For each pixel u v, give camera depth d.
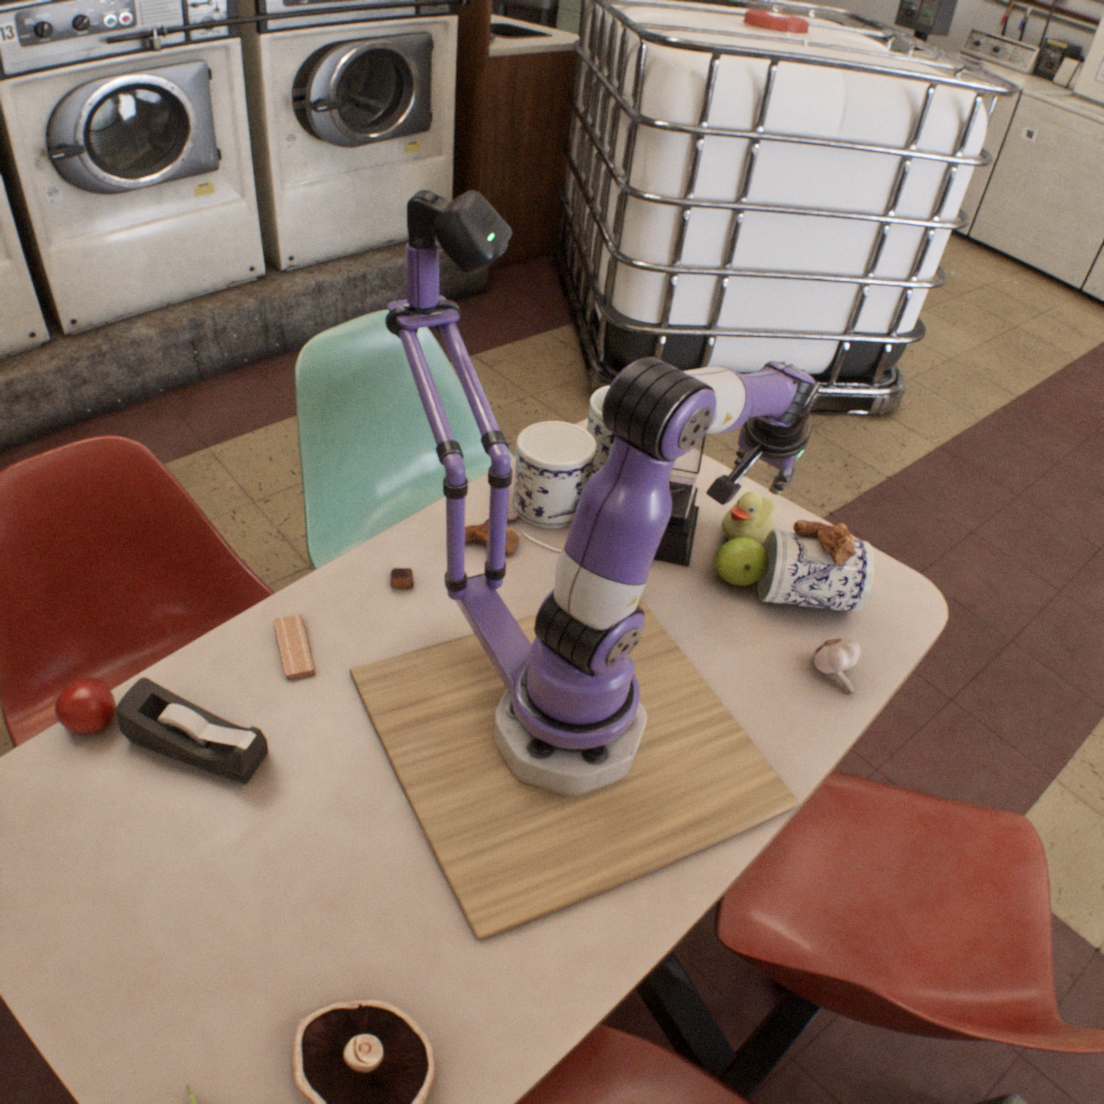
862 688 0.973
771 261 2.260
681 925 0.748
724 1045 1.012
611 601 0.662
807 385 0.717
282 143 2.351
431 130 2.645
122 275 2.292
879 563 1.134
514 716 0.843
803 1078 1.243
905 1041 1.291
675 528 1.076
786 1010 1.073
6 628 1.088
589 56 2.474
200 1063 0.613
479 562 1.078
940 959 1.007
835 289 2.349
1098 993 1.348
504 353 2.805
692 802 0.835
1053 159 3.503
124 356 2.342
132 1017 0.633
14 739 1.103
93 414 2.393
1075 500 2.485
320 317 2.720
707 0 5.356
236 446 2.345
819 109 1.927
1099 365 3.210
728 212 2.132
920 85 1.939
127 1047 0.613
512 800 0.823
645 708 0.918
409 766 0.842
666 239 2.184
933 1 3.754
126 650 1.242
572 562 0.657
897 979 0.985
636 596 0.674
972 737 1.794
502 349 2.823
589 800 0.830
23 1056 1.139
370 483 1.507
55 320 2.380
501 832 0.796
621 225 2.254
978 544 2.284
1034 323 3.427
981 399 2.877
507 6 6.433
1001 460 2.604
